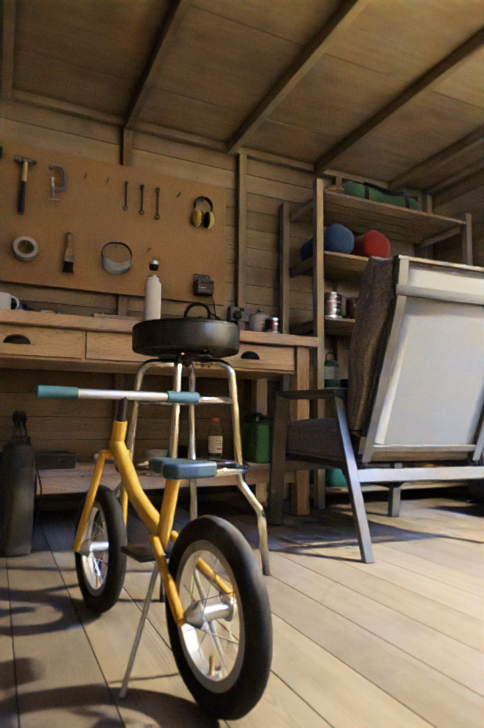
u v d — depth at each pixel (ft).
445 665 3.355
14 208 8.975
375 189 11.038
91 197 9.542
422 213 11.022
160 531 3.310
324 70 8.645
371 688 3.050
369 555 5.771
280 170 11.562
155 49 8.090
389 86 9.040
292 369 8.883
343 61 8.430
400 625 4.000
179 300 10.071
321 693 2.986
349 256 10.124
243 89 9.149
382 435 6.306
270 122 10.135
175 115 9.940
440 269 6.101
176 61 8.467
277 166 11.539
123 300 9.673
